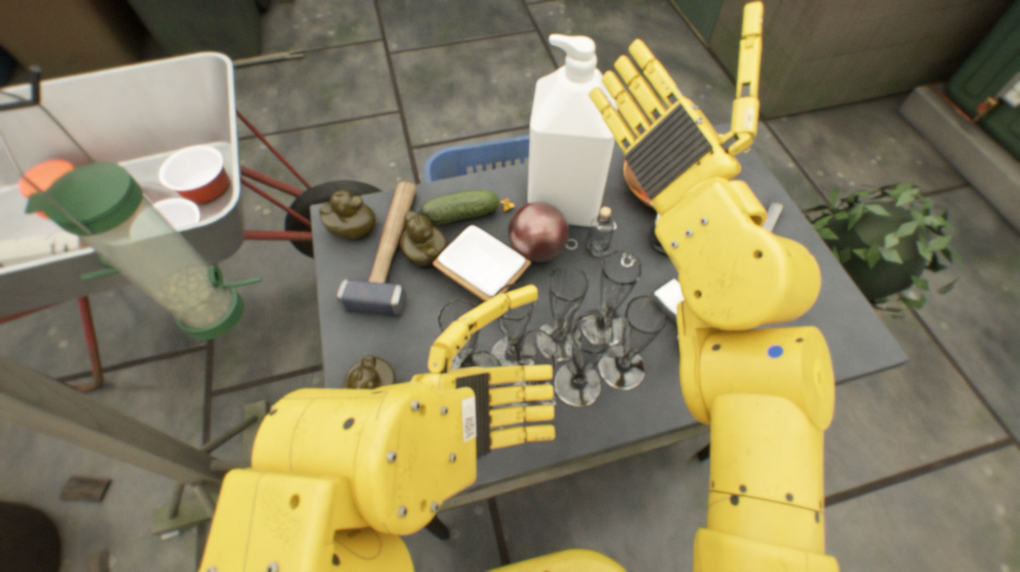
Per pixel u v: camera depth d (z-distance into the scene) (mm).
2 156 1374
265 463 298
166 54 2396
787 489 348
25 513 1269
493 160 1758
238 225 1215
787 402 368
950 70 2234
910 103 2148
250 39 2305
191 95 1423
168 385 1532
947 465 1425
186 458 1014
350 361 767
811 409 366
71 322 1642
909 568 1289
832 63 1996
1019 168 1872
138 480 1388
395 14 2585
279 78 2307
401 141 2096
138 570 1275
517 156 1768
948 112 2034
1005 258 1802
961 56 2175
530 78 2319
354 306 792
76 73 2213
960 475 1410
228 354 1587
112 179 467
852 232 1048
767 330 404
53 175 1343
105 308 1671
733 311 379
